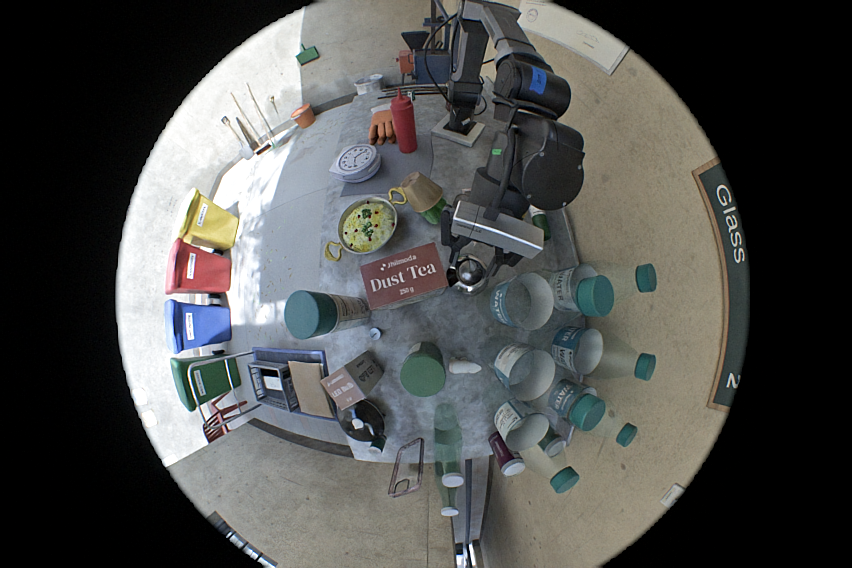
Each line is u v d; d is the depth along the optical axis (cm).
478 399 37.9
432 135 41.9
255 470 46.6
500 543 43.2
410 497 65.7
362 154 35.4
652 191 10.7
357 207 37.6
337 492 60.5
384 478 81.9
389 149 41.3
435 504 59.7
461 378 38.2
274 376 101.1
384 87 113.8
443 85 44.4
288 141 134.1
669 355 10.6
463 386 38.0
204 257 79.9
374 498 62.1
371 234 35.5
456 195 40.5
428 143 41.5
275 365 95.4
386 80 114.0
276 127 121.9
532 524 28.7
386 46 59.1
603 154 17.8
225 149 89.4
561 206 11.8
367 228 35.4
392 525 42.1
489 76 39.6
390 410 37.6
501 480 79.9
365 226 35.4
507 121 10.2
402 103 24.2
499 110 10.9
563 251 36.5
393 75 107.6
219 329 100.3
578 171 8.8
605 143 15.8
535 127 7.9
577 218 32.6
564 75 12.0
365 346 38.5
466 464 115.0
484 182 16.5
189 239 61.0
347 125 42.5
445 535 35.8
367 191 40.4
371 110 39.9
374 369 35.2
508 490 65.3
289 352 103.9
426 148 41.3
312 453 94.0
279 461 69.7
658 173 7.8
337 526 32.7
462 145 41.6
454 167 41.1
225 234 107.3
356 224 35.7
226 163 116.2
